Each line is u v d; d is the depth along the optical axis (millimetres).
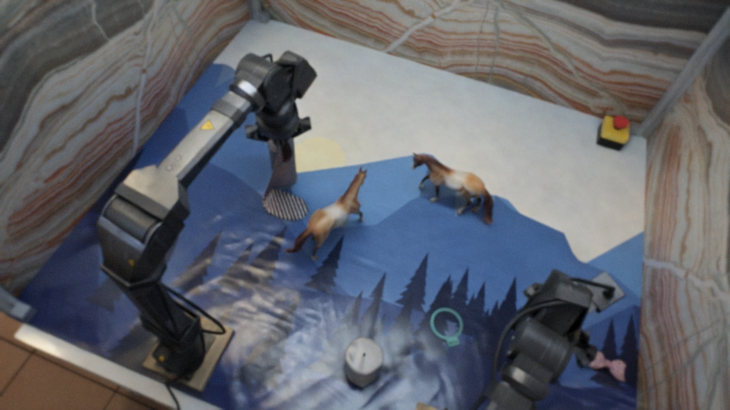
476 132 1354
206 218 1132
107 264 643
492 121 1383
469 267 1114
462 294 1075
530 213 1213
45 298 994
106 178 1143
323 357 973
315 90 1397
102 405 1525
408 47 1467
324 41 1523
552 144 1352
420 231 1158
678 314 929
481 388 963
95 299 1002
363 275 1082
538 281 1107
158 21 1137
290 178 1164
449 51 1428
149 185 626
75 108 980
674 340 913
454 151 1308
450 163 1283
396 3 1363
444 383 963
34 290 1001
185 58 1290
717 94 1061
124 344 955
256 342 980
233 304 1020
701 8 1097
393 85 1434
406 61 1499
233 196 1172
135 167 1197
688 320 889
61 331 959
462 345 1010
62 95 937
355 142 1298
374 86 1425
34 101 880
